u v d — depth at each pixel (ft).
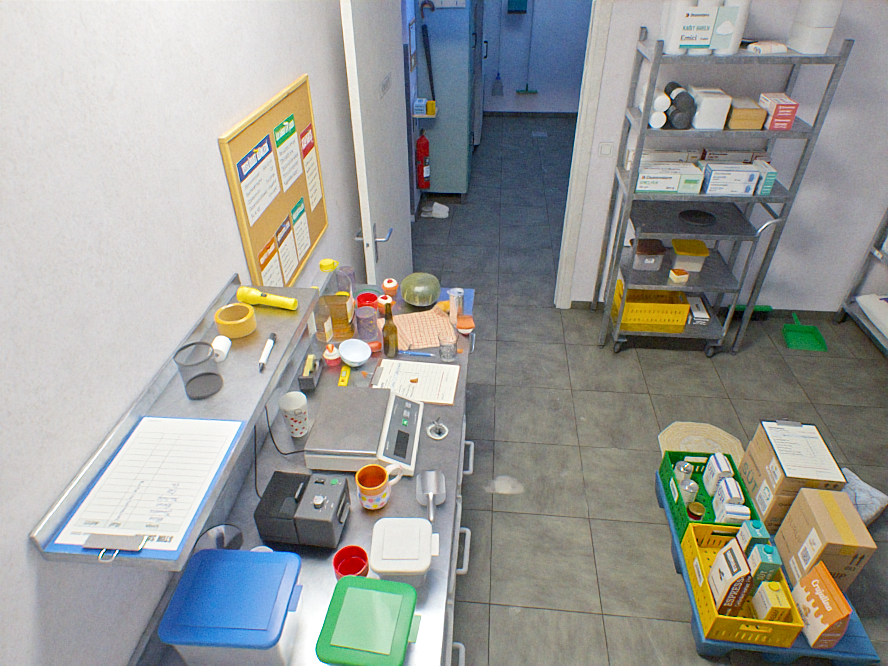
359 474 5.285
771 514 7.728
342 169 8.919
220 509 5.133
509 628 7.358
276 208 6.156
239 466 5.487
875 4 9.451
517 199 18.719
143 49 3.843
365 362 7.143
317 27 7.407
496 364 11.739
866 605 7.574
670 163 10.523
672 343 12.258
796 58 8.675
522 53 25.094
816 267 12.217
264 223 5.853
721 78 10.290
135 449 3.705
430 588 4.710
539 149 22.794
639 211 11.073
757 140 10.842
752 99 10.441
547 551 8.245
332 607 4.142
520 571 7.996
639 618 7.448
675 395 10.924
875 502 8.406
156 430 3.841
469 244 16.138
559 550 8.256
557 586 7.812
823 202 11.402
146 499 3.381
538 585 7.826
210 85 4.745
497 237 16.478
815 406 10.637
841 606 6.345
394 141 10.178
